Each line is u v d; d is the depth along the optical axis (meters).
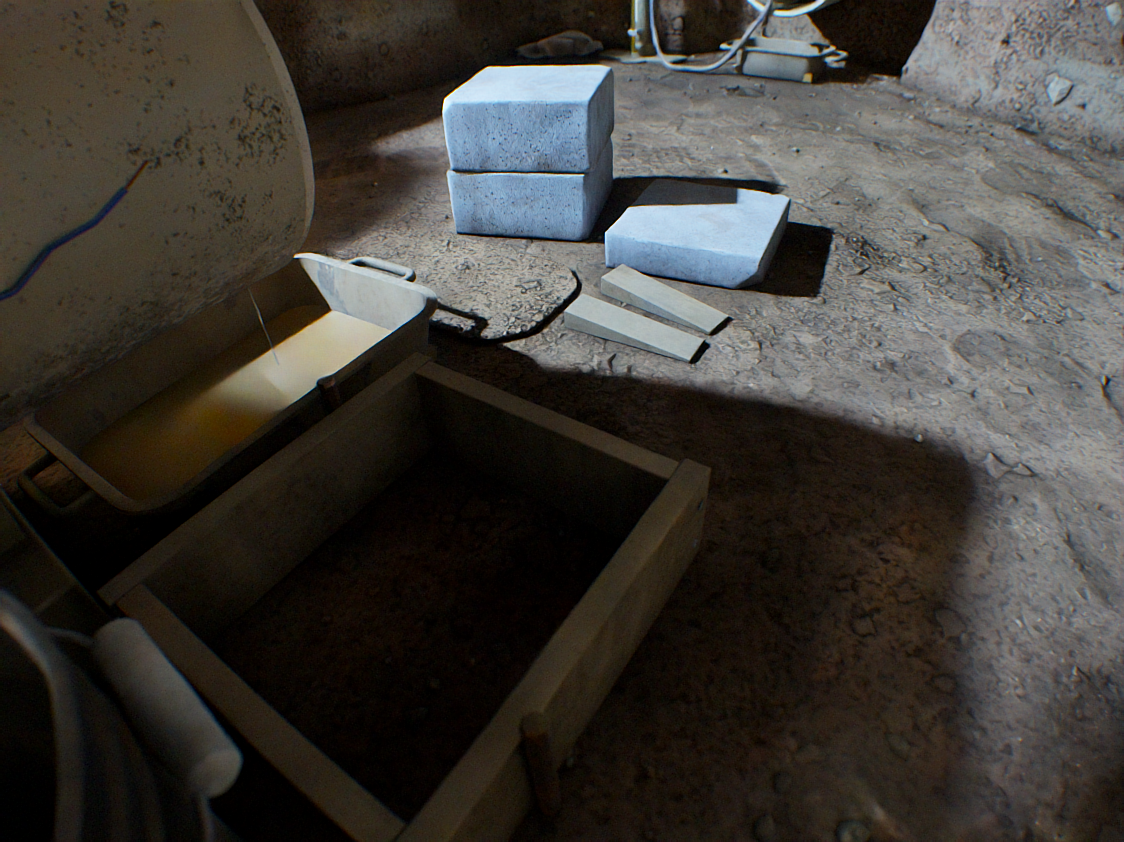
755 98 1.389
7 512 0.398
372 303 0.692
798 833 0.330
